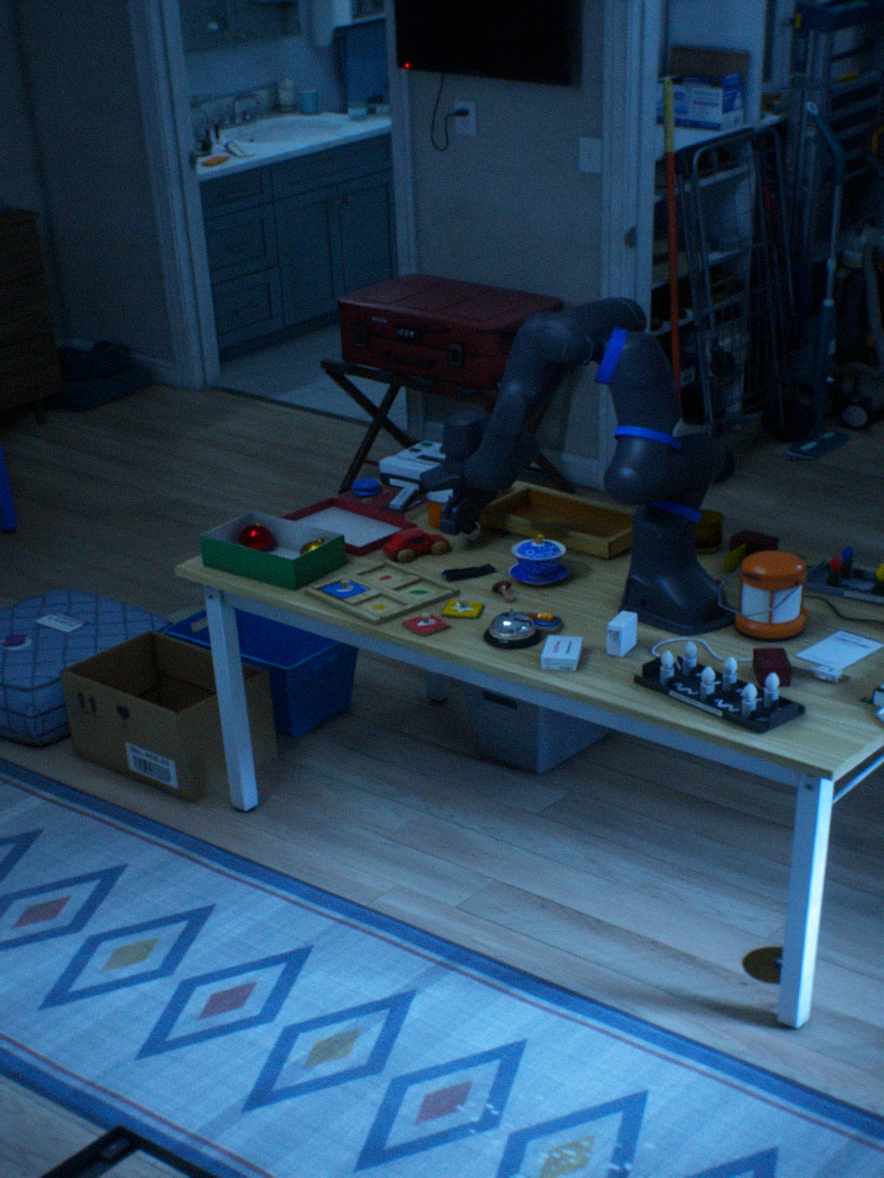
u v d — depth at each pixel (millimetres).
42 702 4422
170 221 6355
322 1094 3365
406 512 4015
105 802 4266
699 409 6128
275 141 7186
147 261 6536
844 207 6337
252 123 7120
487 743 4370
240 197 6637
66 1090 3393
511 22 5059
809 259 5914
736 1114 3291
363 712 4607
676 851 4032
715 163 5644
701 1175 3161
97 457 6166
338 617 3623
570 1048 3460
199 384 6718
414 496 4092
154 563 5416
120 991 3645
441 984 3637
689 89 5569
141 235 6489
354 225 7128
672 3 5608
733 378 5774
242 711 4061
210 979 3671
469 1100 3341
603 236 5334
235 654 3975
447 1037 3498
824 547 5392
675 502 3505
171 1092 3381
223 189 6563
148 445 6251
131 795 4293
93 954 3753
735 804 4191
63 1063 3460
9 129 6470
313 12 7297
